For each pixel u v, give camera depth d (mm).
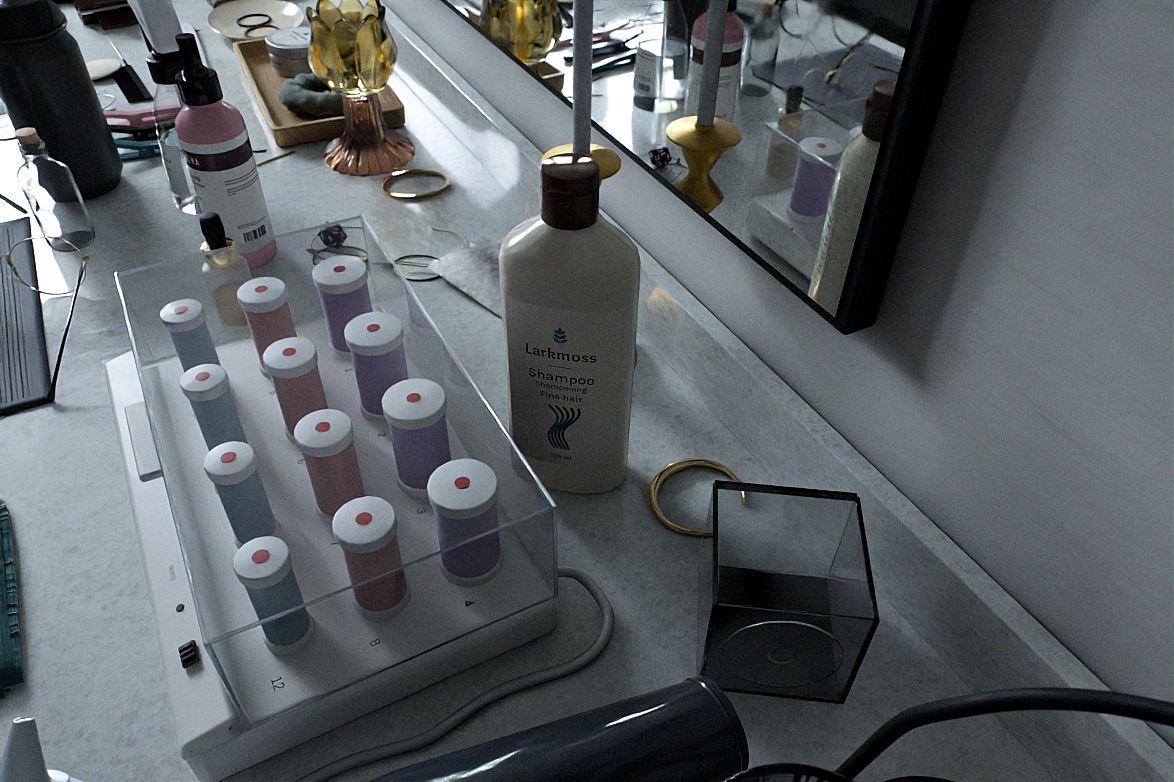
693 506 546
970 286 393
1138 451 344
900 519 464
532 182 771
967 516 440
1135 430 343
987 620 428
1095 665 397
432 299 704
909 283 426
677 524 535
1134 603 368
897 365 452
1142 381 334
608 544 523
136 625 476
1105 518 368
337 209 806
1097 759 392
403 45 982
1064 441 374
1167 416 329
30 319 672
